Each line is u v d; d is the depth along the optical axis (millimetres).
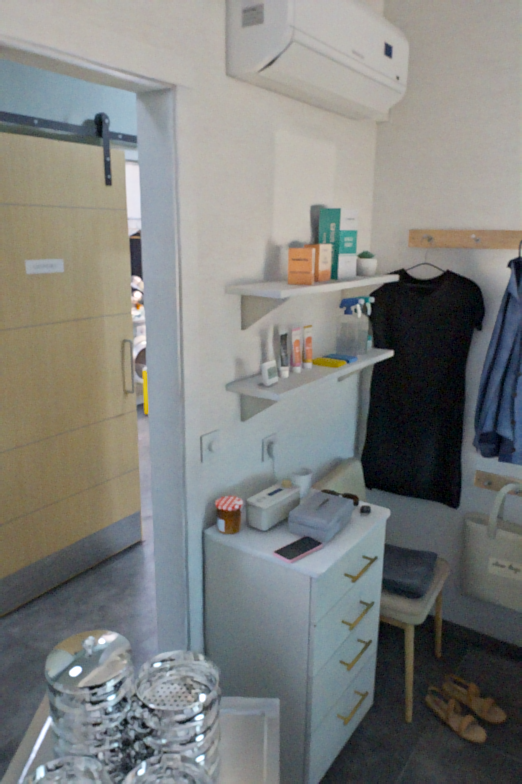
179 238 1594
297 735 1835
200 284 1705
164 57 1446
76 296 2893
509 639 2590
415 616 2140
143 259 1672
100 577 3173
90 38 1270
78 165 2787
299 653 1760
